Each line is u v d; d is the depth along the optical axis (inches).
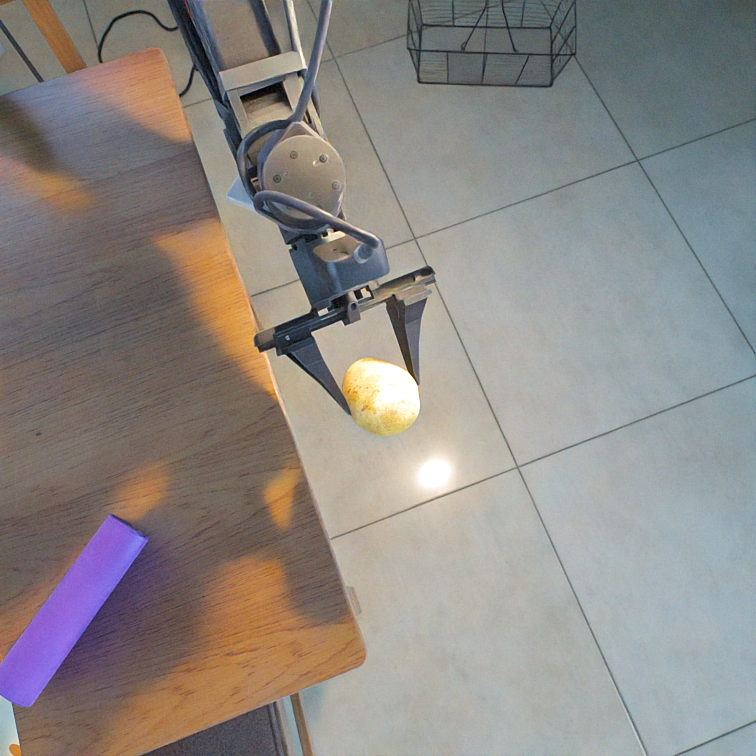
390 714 50.22
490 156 65.98
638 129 66.30
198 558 25.80
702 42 69.46
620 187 64.23
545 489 55.18
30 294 29.85
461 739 49.48
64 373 28.54
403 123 67.69
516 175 65.14
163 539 26.09
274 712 35.16
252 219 64.75
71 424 27.78
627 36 70.12
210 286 29.61
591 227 62.94
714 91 67.40
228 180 66.33
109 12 74.18
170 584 25.52
